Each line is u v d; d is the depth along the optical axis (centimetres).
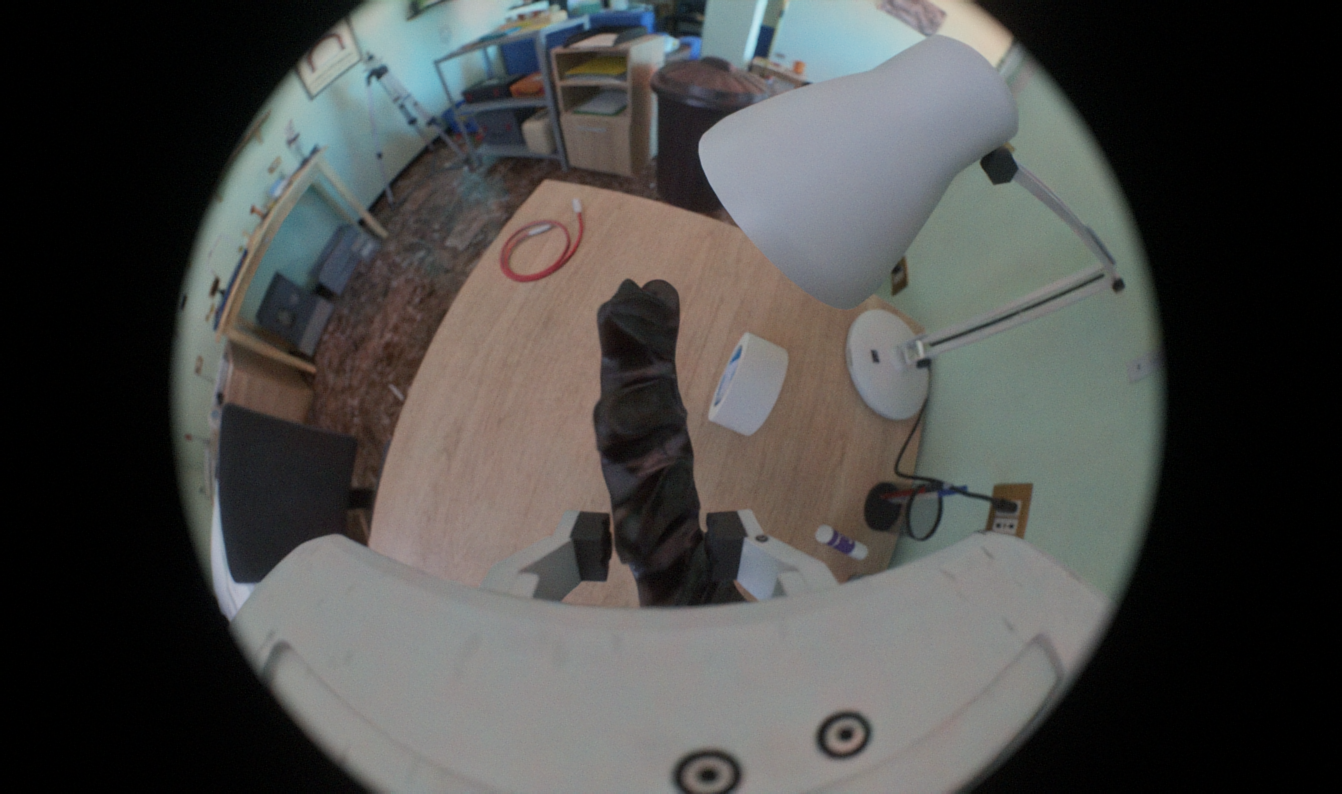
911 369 40.6
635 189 139.3
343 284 115.9
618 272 43.5
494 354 39.4
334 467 40.7
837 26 111.0
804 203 10.1
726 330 42.5
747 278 44.8
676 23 220.3
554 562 6.9
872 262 11.5
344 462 44.3
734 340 42.2
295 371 99.5
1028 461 19.3
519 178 138.9
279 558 18.3
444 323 39.9
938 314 46.4
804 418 40.5
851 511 37.9
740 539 7.7
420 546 32.1
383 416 103.9
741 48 103.1
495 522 34.4
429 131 135.4
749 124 10.0
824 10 95.7
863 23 89.0
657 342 10.6
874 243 10.5
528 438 37.3
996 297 29.7
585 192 47.2
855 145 7.8
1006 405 25.7
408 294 118.2
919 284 54.6
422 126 124.9
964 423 34.2
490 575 5.5
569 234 44.7
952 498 31.8
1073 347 13.0
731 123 10.8
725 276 44.6
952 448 35.5
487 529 34.1
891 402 39.2
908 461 40.2
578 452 37.4
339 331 110.4
